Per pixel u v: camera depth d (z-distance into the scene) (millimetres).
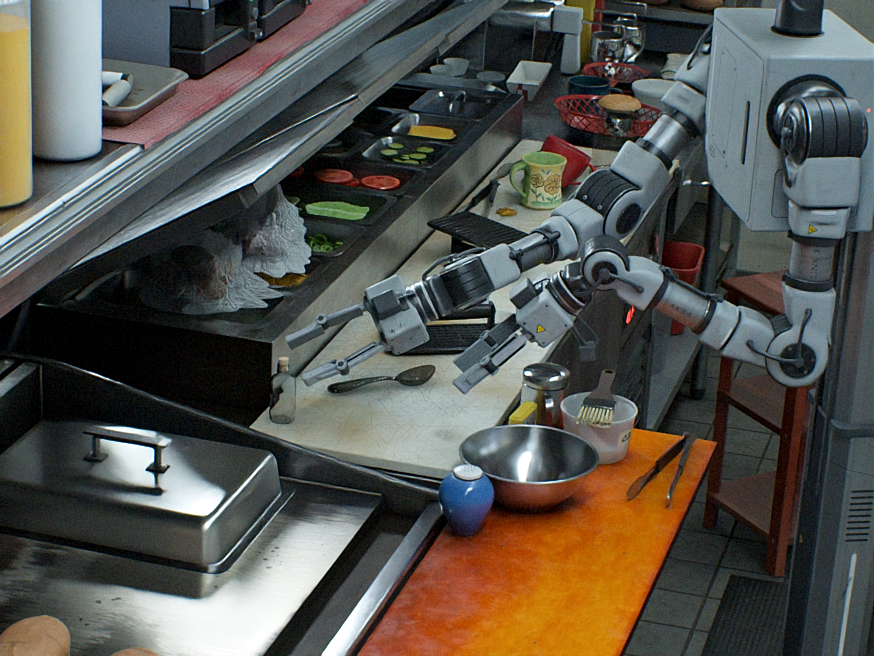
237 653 2797
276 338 3462
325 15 2680
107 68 2359
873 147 3278
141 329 3504
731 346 3248
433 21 4708
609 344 4372
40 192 2032
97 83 2110
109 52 2407
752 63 3269
